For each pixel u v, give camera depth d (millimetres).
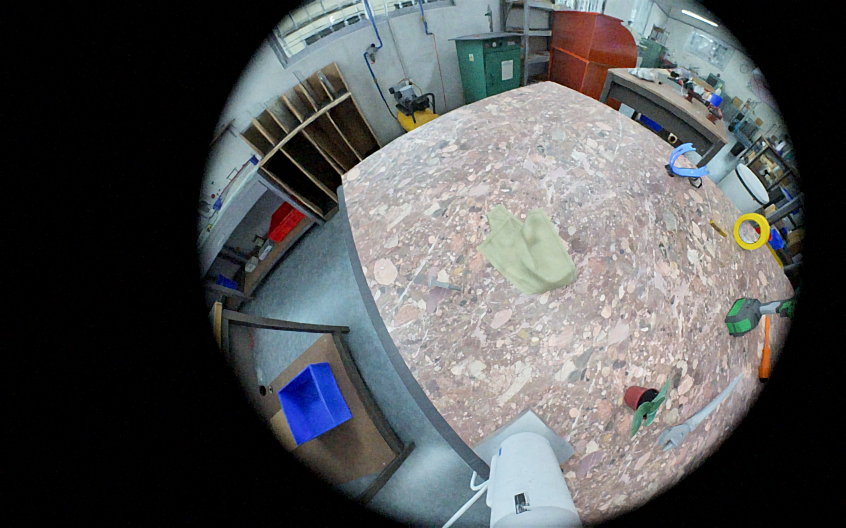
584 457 157
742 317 182
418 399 221
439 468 501
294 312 888
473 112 609
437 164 469
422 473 471
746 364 156
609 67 1112
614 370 230
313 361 637
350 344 831
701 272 291
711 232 339
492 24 1280
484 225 371
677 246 328
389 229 376
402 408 675
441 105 1904
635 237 345
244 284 869
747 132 2708
